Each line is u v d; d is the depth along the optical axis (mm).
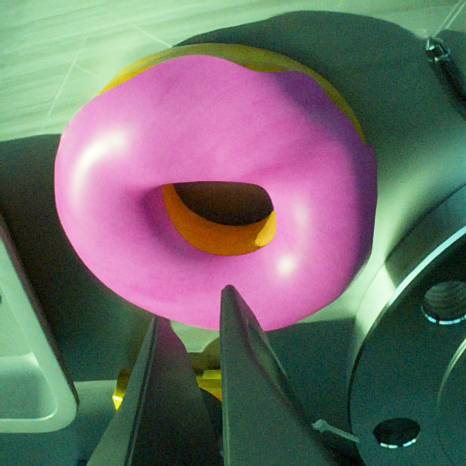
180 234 240
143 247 235
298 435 128
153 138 207
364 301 283
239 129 206
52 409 299
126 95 208
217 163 213
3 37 233
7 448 365
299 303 240
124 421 158
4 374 319
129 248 234
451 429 294
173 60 208
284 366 312
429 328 264
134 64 222
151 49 233
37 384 313
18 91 245
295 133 207
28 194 270
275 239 237
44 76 241
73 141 219
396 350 271
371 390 285
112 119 209
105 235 231
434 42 218
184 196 265
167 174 215
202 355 311
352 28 224
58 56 237
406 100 237
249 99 204
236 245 247
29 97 246
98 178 219
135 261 236
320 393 320
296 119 206
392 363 275
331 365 309
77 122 218
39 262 288
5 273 253
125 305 298
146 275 239
